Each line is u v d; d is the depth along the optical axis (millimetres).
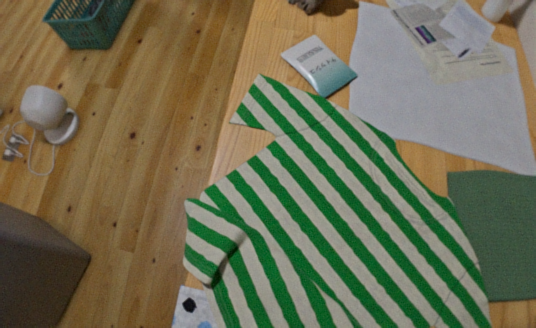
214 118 1459
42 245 893
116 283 1171
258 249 396
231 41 1644
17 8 1887
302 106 491
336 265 397
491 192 426
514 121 479
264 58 533
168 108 1487
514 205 416
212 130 1435
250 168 452
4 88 1585
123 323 1108
